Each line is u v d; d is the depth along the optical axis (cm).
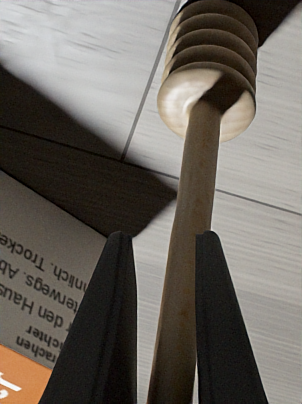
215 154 12.3
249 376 7.0
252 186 18.6
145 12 14.9
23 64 16.4
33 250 18.8
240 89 12.9
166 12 14.8
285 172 18.0
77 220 20.5
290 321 23.4
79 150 18.4
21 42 15.9
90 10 15.0
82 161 18.7
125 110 17.1
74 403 6.9
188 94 13.1
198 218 11.1
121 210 20.1
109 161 18.6
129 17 15.0
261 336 24.4
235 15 14.2
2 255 18.0
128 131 17.6
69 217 20.3
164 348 9.6
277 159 17.7
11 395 19.0
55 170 19.1
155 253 21.5
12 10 15.3
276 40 15.0
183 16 14.5
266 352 25.2
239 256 21.0
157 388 9.2
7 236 18.4
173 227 11.2
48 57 16.1
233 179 18.5
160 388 9.2
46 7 15.1
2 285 17.6
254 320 23.7
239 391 6.9
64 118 17.6
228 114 13.3
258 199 19.0
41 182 19.6
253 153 17.6
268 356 25.4
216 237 8.8
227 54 13.1
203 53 13.1
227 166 18.1
